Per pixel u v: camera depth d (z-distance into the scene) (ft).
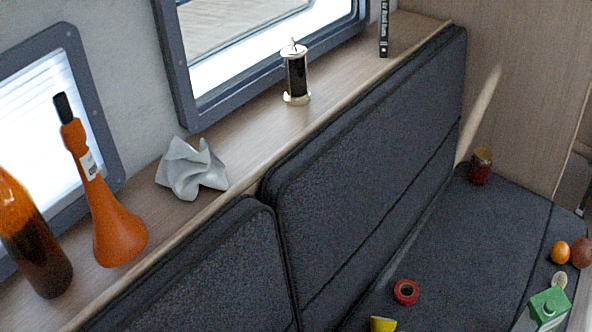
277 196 1.954
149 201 1.980
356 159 2.339
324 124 2.356
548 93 3.167
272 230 1.945
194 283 1.612
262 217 1.857
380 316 2.891
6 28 1.306
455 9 3.462
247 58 2.810
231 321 1.856
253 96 2.578
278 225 2.032
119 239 1.661
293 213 2.030
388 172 2.761
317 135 2.233
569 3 2.621
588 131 6.050
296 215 2.050
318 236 2.273
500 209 3.543
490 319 2.714
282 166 2.051
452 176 4.022
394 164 2.805
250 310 1.958
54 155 1.661
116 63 1.834
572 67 2.868
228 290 1.772
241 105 2.612
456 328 2.709
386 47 2.946
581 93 2.907
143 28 1.883
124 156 2.076
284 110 2.522
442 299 2.915
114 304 1.470
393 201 3.052
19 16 1.334
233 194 1.925
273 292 2.091
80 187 1.807
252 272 1.877
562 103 3.099
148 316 1.469
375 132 2.437
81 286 1.583
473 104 3.849
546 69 3.074
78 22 1.580
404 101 2.650
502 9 3.114
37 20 1.409
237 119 2.487
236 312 1.866
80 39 1.525
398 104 2.596
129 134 2.055
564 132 3.210
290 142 2.182
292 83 2.474
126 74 1.906
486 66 3.530
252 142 2.290
